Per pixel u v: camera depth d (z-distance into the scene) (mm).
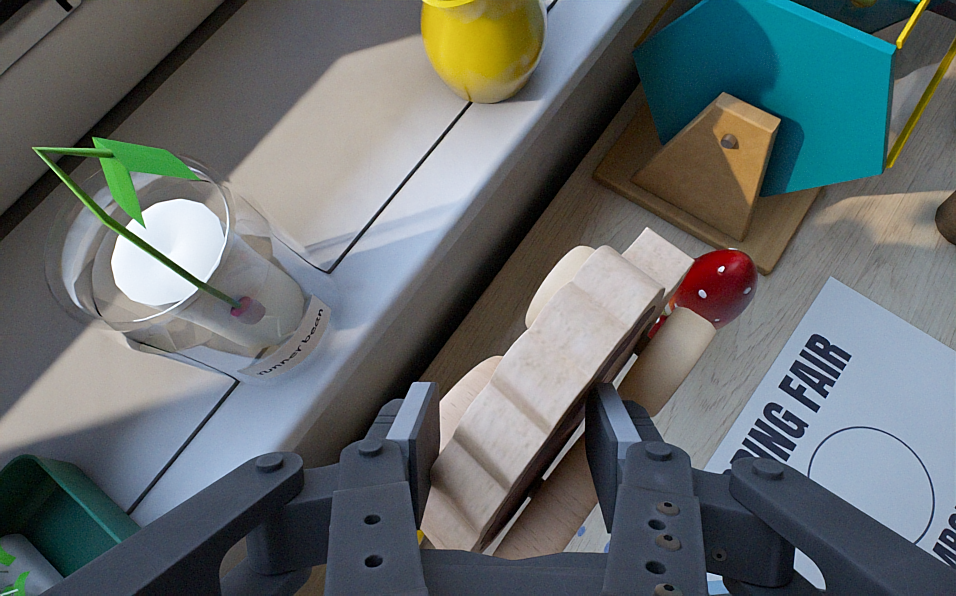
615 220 530
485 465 127
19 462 239
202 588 82
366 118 315
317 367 269
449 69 281
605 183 535
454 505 132
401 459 105
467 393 173
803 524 83
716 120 392
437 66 287
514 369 125
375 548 72
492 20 254
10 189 304
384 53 330
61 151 137
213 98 328
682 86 426
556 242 527
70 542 249
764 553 95
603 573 75
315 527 102
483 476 128
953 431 447
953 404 453
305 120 318
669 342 172
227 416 264
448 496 132
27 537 251
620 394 186
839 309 486
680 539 73
